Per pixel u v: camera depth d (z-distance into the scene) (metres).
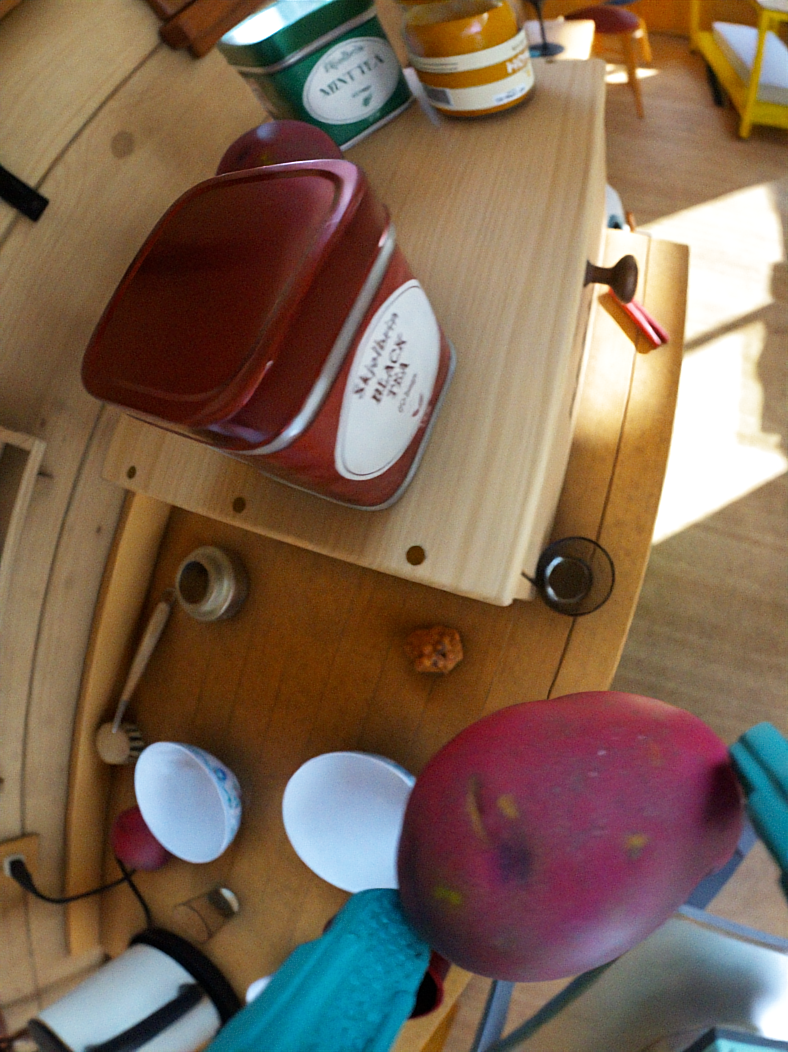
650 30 1.415
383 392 0.143
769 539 1.008
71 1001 0.226
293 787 0.315
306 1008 0.055
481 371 0.185
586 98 0.198
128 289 0.124
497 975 0.065
